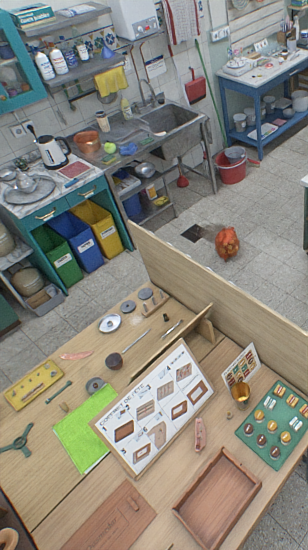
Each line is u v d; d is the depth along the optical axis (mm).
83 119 3520
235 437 1754
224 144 4999
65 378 1996
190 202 4306
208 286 1900
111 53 3282
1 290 3571
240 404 1773
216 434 1767
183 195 4398
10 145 3176
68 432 1812
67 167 3221
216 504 1584
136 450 1655
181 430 1769
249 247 3777
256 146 4688
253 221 4036
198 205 4262
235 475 1648
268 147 4995
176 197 4379
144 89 3845
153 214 3858
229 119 4896
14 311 3149
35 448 1779
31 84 2862
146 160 4199
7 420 1872
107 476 1682
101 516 1580
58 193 3000
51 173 3188
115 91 3375
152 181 3692
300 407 1824
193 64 4156
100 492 1645
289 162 4739
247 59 4434
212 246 3813
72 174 3155
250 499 1563
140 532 1540
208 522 1547
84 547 1520
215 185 4309
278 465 1667
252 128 4939
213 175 4218
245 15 4400
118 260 3749
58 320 3309
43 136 3146
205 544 1465
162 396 1717
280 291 3386
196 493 1613
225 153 4420
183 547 1507
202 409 1846
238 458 1697
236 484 1626
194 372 1812
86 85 3421
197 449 1685
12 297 3508
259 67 4432
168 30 3679
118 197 3424
